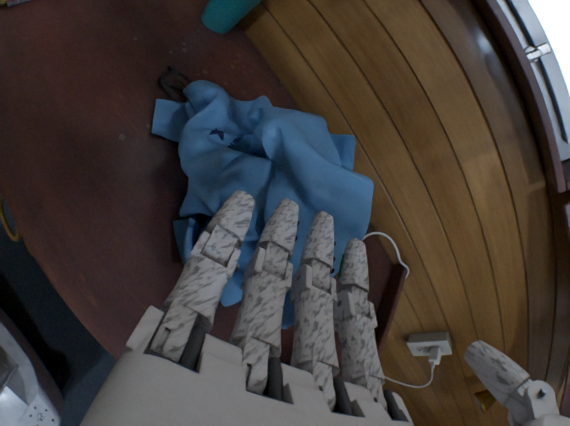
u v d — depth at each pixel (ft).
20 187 0.459
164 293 0.697
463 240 1.374
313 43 1.222
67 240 0.537
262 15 1.246
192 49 1.021
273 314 0.234
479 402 1.521
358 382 0.226
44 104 0.535
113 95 0.720
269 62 1.407
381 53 1.090
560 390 1.356
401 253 1.669
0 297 1.606
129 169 0.718
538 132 0.791
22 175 0.468
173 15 0.986
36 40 0.503
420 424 3.143
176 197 0.812
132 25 0.814
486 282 1.412
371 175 1.492
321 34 1.173
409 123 1.215
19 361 1.077
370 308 0.328
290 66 1.362
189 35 1.029
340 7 1.042
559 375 1.312
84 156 0.619
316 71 1.309
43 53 0.529
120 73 0.750
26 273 1.940
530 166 0.953
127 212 0.684
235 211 0.309
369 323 0.298
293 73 1.379
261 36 1.329
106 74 0.709
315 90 1.376
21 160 0.469
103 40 0.711
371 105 1.268
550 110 0.746
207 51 1.084
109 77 0.716
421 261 1.637
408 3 0.880
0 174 0.415
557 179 0.742
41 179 0.511
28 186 0.478
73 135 0.601
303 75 1.358
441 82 1.019
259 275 0.269
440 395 2.383
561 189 0.745
